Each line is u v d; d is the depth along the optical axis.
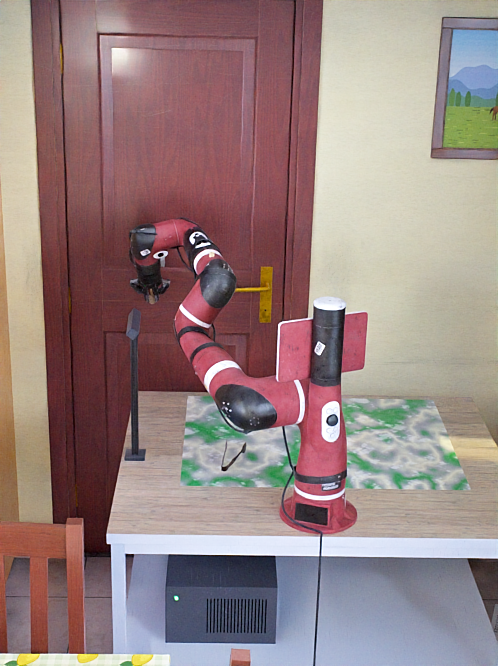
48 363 3.816
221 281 3.079
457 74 3.500
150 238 3.399
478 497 3.109
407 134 3.578
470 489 3.150
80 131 3.564
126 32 3.457
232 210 3.674
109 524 2.917
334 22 3.445
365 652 3.250
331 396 2.828
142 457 3.256
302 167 3.595
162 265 3.628
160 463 3.249
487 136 3.574
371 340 3.833
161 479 3.157
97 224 3.676
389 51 3.482
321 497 2.901
